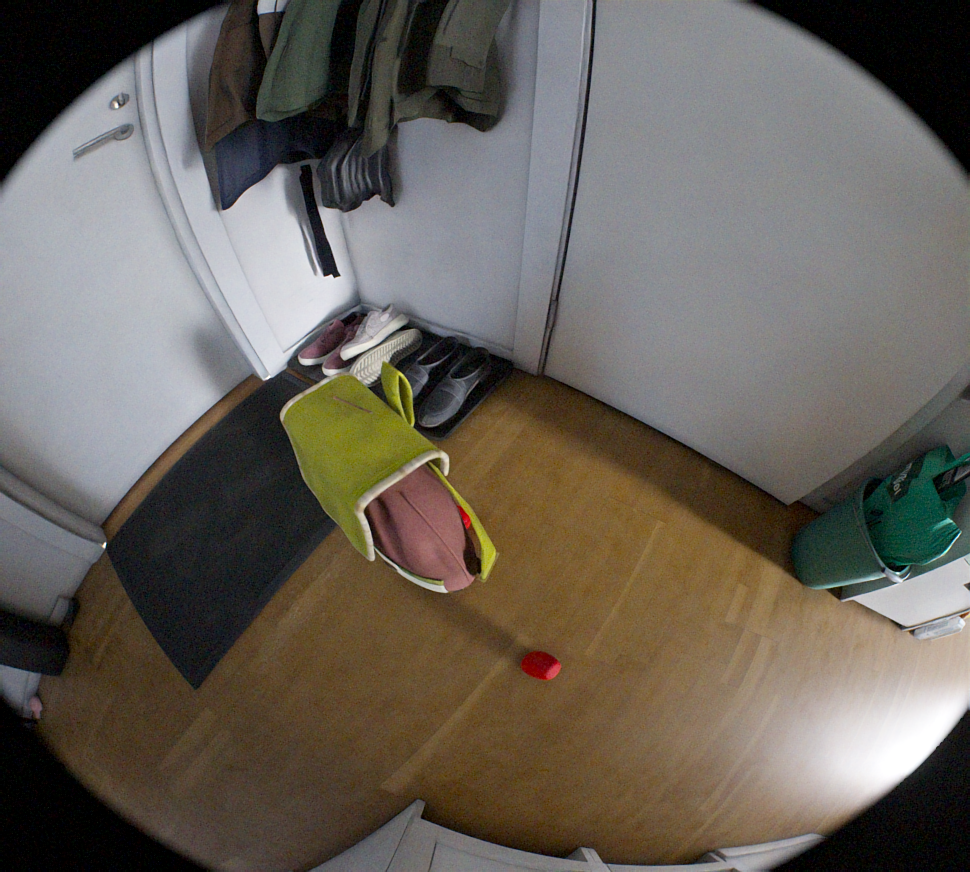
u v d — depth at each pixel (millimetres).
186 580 571
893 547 320
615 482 777
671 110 262
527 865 144
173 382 728
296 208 687
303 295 917
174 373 718
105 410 547
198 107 226
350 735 417
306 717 428
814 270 337
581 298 704
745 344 535
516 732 442
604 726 441
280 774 316
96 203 235
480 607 605
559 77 280
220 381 883
